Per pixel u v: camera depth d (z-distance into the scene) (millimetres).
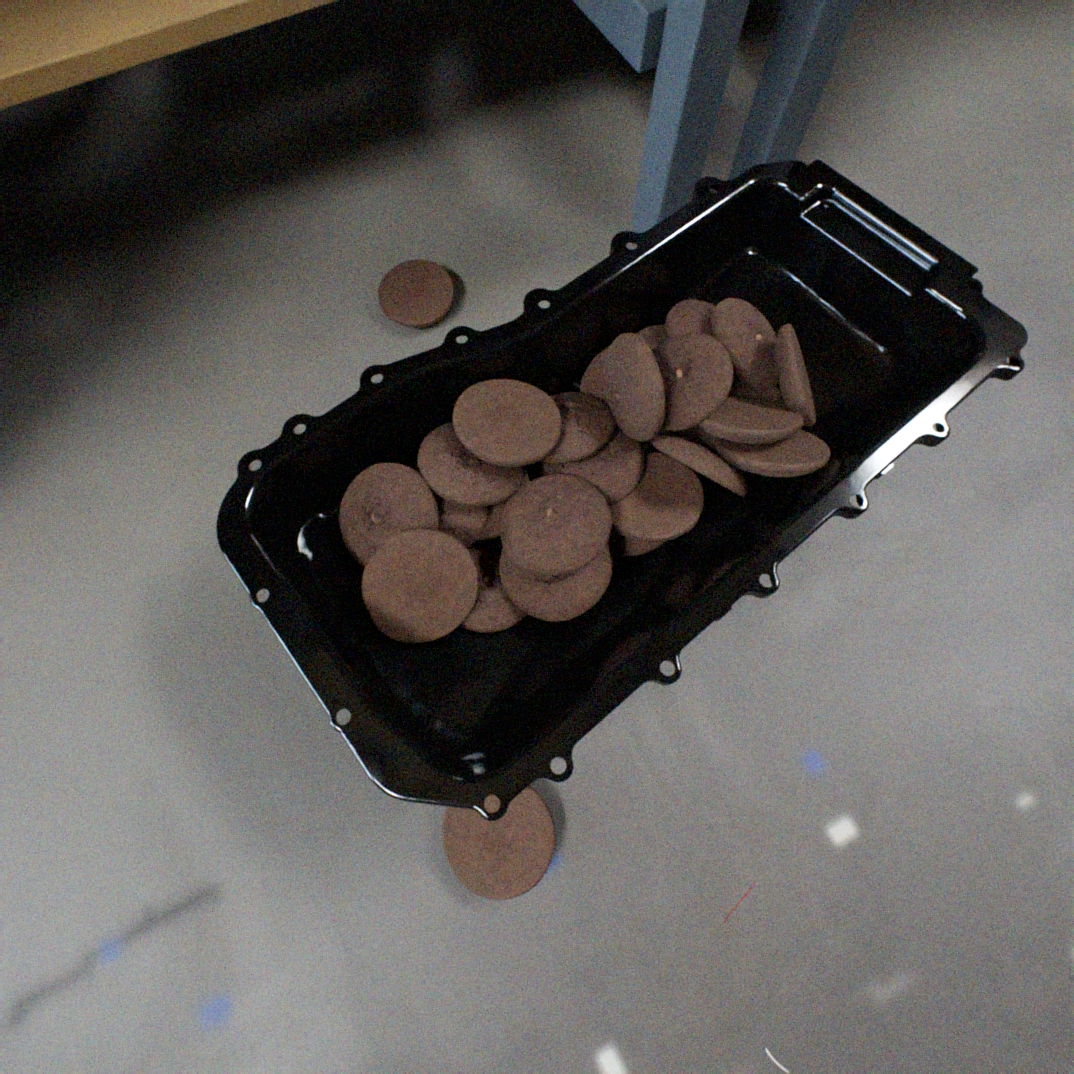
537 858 400
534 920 402
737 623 472
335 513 441
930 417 379
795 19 473
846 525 500
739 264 511
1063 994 381
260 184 662
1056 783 425
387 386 398
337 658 334
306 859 419
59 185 670
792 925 398
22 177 676
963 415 535
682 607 344
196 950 401
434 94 710
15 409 562
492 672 401
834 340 481
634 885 408
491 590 411
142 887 415
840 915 399
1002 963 388
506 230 629
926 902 401
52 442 548
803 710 447
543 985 389
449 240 625
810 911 401
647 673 326
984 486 510
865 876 407
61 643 479
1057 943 391
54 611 489
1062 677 451
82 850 424
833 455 412
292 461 385
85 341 589
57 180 673
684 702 451
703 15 410
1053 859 408
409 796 306
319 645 336
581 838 420
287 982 393
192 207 652
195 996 391
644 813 424
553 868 413
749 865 411
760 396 465
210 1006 389
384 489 399
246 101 714
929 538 494
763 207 477
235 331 589
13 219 652
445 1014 385
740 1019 380
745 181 458
